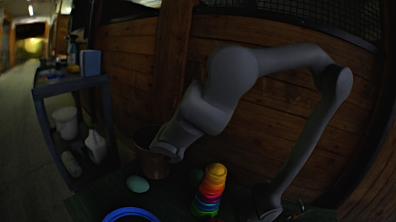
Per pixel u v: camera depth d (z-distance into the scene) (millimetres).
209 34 702
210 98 191
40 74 623
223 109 197
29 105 1351
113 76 1222
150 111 1036
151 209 340
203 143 864
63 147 804
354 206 339
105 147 836
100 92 1451
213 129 203
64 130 857
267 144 671
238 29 627
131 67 1052
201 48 740
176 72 823
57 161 459
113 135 816
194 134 231
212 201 315
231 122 749
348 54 392
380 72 296
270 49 188
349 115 432
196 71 784
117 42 1099
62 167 486
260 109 659
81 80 556
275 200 273
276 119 628
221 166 313
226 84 177
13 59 3640
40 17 4769
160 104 939
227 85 177
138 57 989
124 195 360
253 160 726
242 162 762
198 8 688
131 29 978
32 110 1278
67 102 1881
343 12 2214
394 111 218
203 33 716
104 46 1234
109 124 774
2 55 2509
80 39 1447
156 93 937
